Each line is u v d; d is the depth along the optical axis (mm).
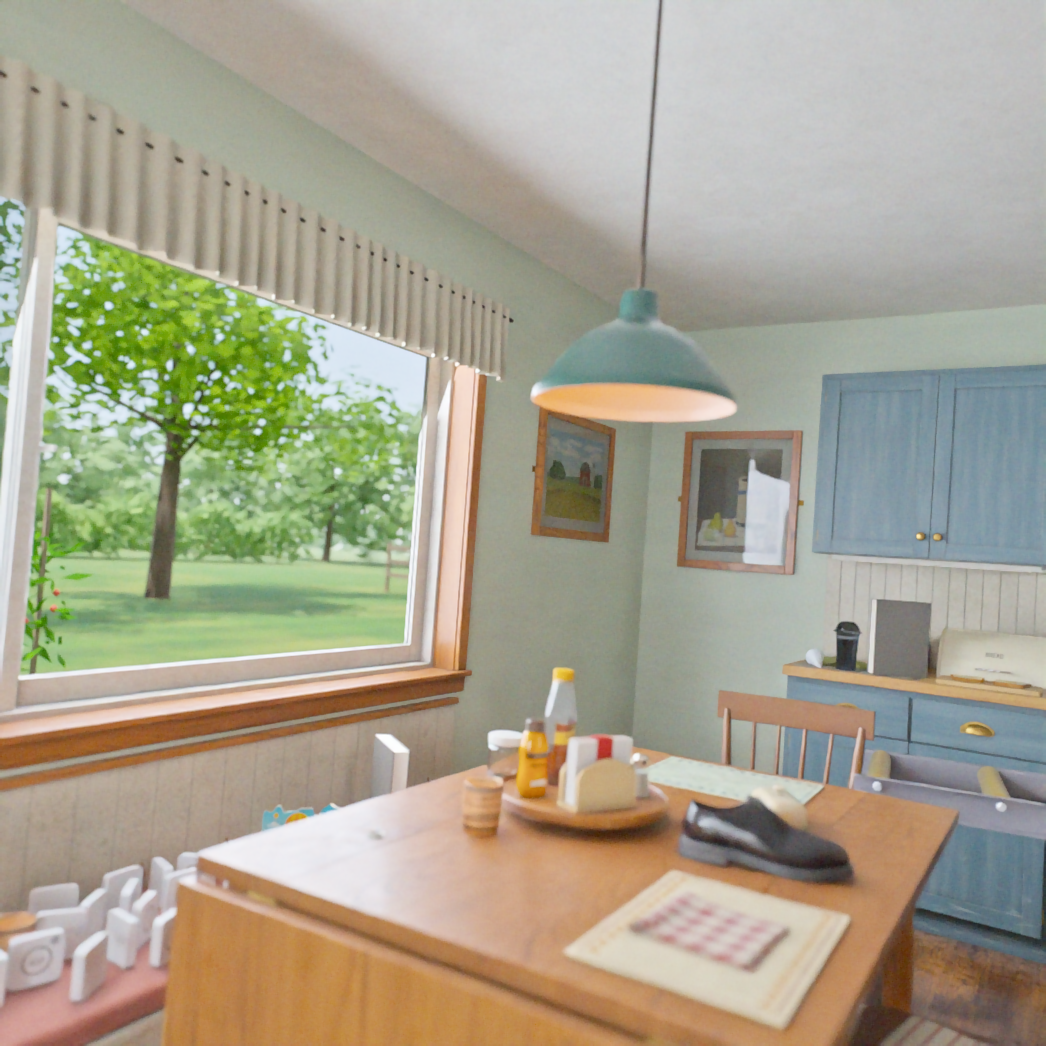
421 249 2967
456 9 1971
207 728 2301
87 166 1924
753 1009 1102
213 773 2313
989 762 3229
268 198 2328
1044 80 2108
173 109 2163
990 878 3214
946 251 3216
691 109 2327
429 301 2900
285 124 2456
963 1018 2753
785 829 1615
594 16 1961
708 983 1159
